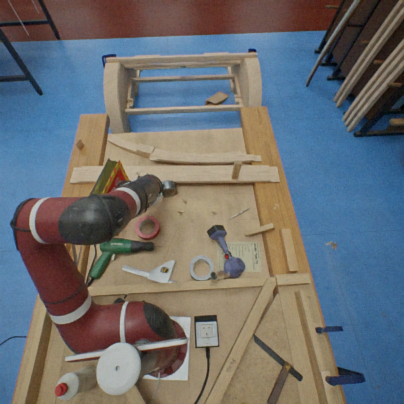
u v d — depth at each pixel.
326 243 1.828
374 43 2.029
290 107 2.521
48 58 2.941
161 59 2.097
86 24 3.300
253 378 0.881
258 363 0.902
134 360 0.451
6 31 3.228
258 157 1.375
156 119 2.449
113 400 0.852
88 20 3.349
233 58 2.118
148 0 3.606
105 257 1.126
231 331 1.020
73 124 2.421
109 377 0.438
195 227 1.242
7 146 2.290
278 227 1.188
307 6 3.498
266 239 1.161
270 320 0.970
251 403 0.847
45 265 0.556
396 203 1.985
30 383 0.824
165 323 0.725
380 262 1.759
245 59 2.101
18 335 1.548
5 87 2.691
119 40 3.116
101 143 1.446
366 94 2.096
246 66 2.051
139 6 3.524
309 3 3.539
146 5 3.536
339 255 1.784
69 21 3.339
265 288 0.993
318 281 1.698
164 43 3.079
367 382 1.426
